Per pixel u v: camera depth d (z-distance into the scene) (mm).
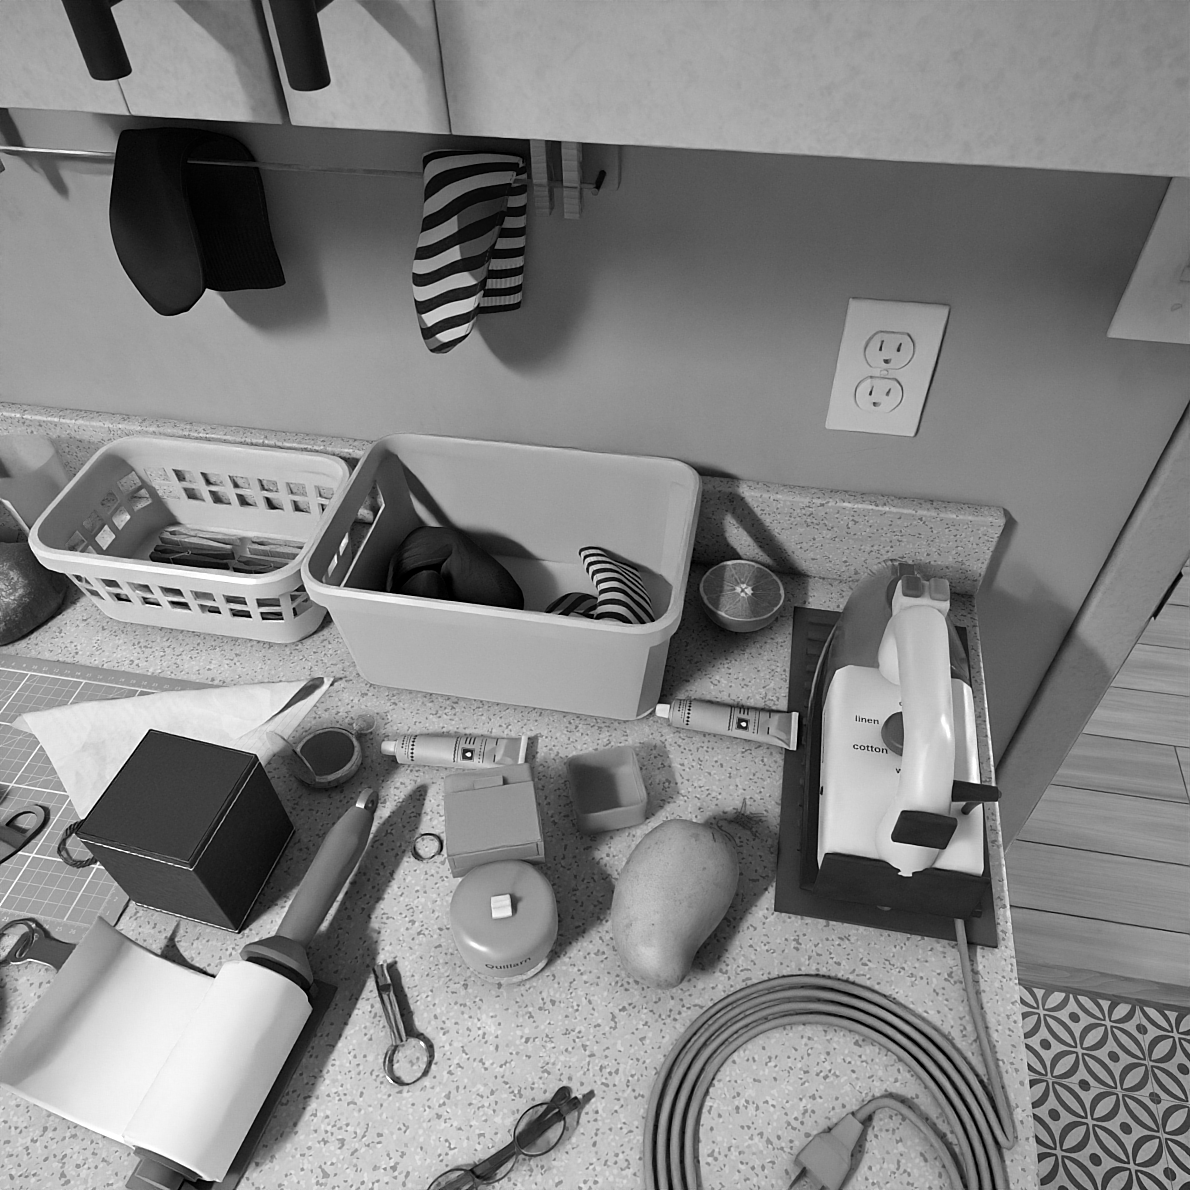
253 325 788
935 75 275
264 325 786
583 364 756
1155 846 1655
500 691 738
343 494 738
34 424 889
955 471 766
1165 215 591
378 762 722
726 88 288
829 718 654
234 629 793
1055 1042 1437
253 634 794
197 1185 529
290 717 751
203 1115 506
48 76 325
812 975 606
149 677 779
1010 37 265
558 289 712
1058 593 840
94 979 583
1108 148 281
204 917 623
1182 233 596
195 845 565
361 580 774
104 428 876
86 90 326
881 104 284
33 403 903
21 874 661
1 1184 534
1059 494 763
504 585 778
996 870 654
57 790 707
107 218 739
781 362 722
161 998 598
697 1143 542
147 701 750
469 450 788
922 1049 575
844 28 271
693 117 296
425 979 609
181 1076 515
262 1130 548
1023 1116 549
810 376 726
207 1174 502
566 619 645
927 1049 571
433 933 629
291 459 823
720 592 794
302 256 732
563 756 723
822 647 787
